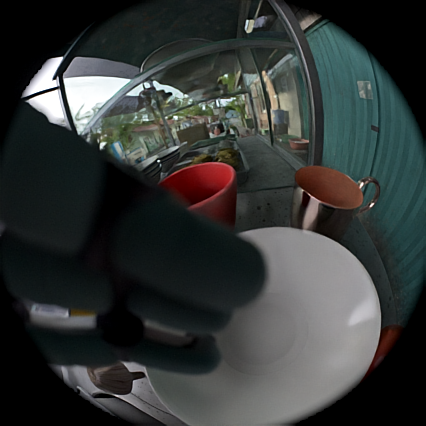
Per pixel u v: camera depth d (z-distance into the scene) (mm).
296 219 120
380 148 288
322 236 70
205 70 178
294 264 86
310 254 77
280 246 91
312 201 87
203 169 174
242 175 265
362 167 597
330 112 760
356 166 687
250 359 59
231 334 83
